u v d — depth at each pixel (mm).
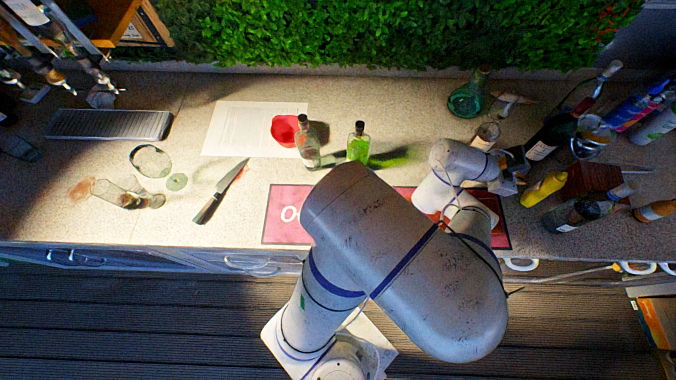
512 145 1143
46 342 1651
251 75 1322
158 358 1614
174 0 1014
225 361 1607
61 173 1091
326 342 704
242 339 1656
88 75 1324
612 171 964
